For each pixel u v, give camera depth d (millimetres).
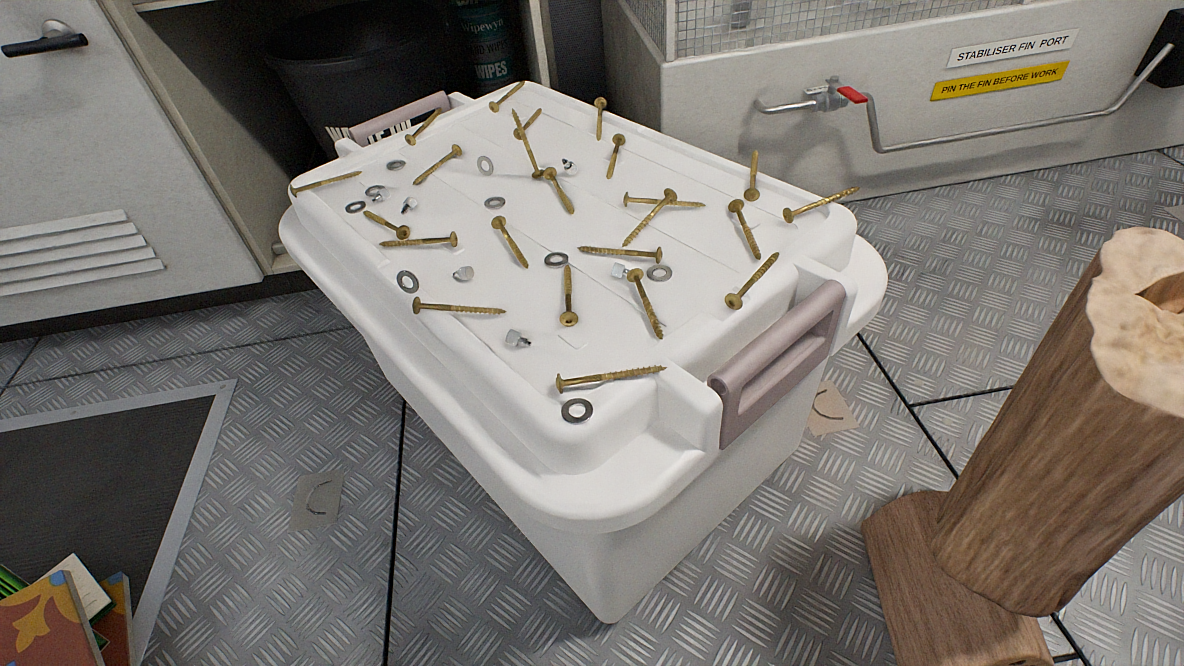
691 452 400
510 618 632
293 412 867
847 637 587
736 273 468
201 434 852
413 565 684
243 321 1025
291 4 1199
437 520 721
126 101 745
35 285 899
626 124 646
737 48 879
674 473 392
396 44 885
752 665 578
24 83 715
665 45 856
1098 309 328
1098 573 605
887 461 716
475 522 714
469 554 687
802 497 695
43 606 581
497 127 689
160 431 865
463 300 476
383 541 709
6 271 880
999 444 420
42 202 817
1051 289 887
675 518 540
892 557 597
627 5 1064
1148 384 311
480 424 434
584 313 453
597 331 438
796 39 879
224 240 897
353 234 548
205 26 893
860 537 655
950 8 904
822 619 600
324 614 655
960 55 919
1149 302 331
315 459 804
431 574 674
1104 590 593
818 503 688
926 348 832
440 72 996
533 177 596
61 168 789
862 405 776
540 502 387
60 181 801
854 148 1009
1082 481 364
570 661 597
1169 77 934
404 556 693
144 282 927
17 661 563
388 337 510
